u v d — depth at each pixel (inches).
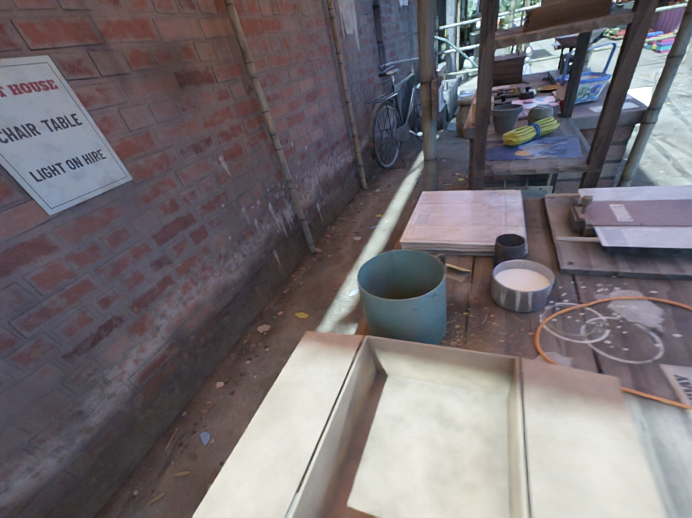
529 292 22.67
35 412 38.61
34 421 38.61
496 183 66.33
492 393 19.14
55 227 38.86
